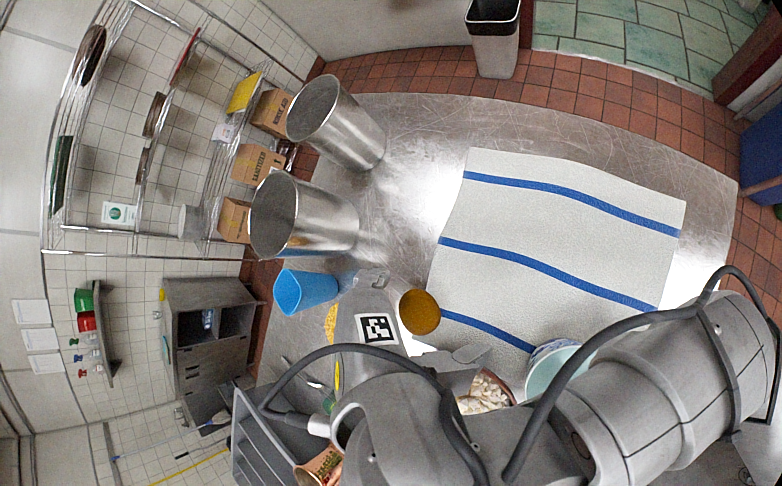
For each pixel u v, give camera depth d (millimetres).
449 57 1204
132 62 709
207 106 1255
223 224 1564
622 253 174
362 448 56
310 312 409
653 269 152
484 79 1083
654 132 603
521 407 72
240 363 1846
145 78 825
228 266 1949
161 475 950
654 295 149
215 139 1232
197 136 1296
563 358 191
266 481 359
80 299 772
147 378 1411
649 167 156
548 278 218
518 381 221
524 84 962
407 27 1166
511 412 70
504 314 241
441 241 289
